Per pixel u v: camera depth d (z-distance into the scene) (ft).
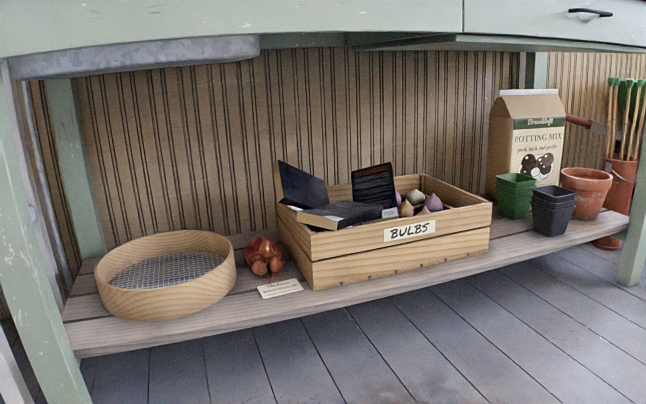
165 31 1.857
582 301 3.650
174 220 4.036
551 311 3.555
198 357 3.230
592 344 3.047
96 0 1.713
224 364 3.146
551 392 2.625
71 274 3.836
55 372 2.113
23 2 1.602
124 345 2.384
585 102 5.427
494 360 3.019
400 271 3.101
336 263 2.895
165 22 1.845
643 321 3.227
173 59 2.135
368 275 3.014
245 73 3.863
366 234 2.907
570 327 3.298
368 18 2.159
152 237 3.416
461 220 3.158
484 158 5.070
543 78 4.676
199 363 3.158
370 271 3.009
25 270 1.917
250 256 3.191
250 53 2.257
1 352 2.177
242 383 2.939
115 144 3.651
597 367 2.788
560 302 3.677
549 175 4.398
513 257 3.251
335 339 3.413
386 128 4.511
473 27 2.378
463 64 4.600
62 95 3.128
